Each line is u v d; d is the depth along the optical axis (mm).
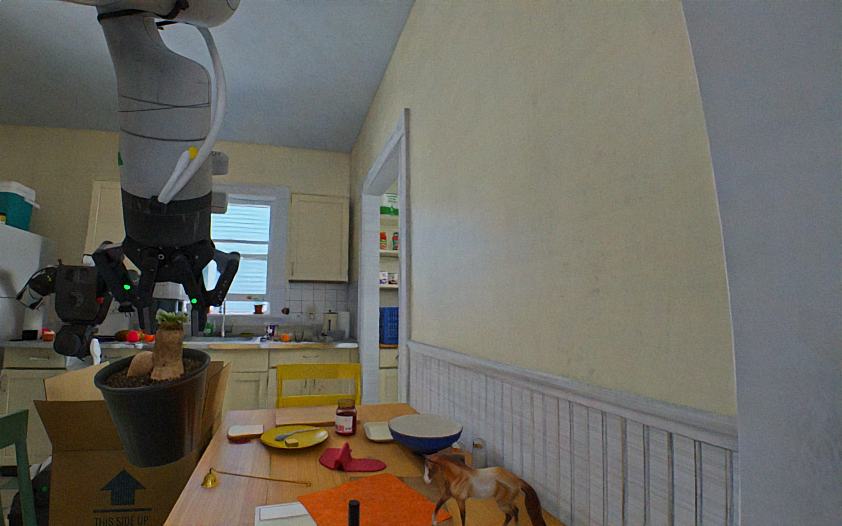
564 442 707
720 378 443
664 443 507
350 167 3594
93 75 2327
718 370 446
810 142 199
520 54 907
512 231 927
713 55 250
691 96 490
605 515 595
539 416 785
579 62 708
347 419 1166
